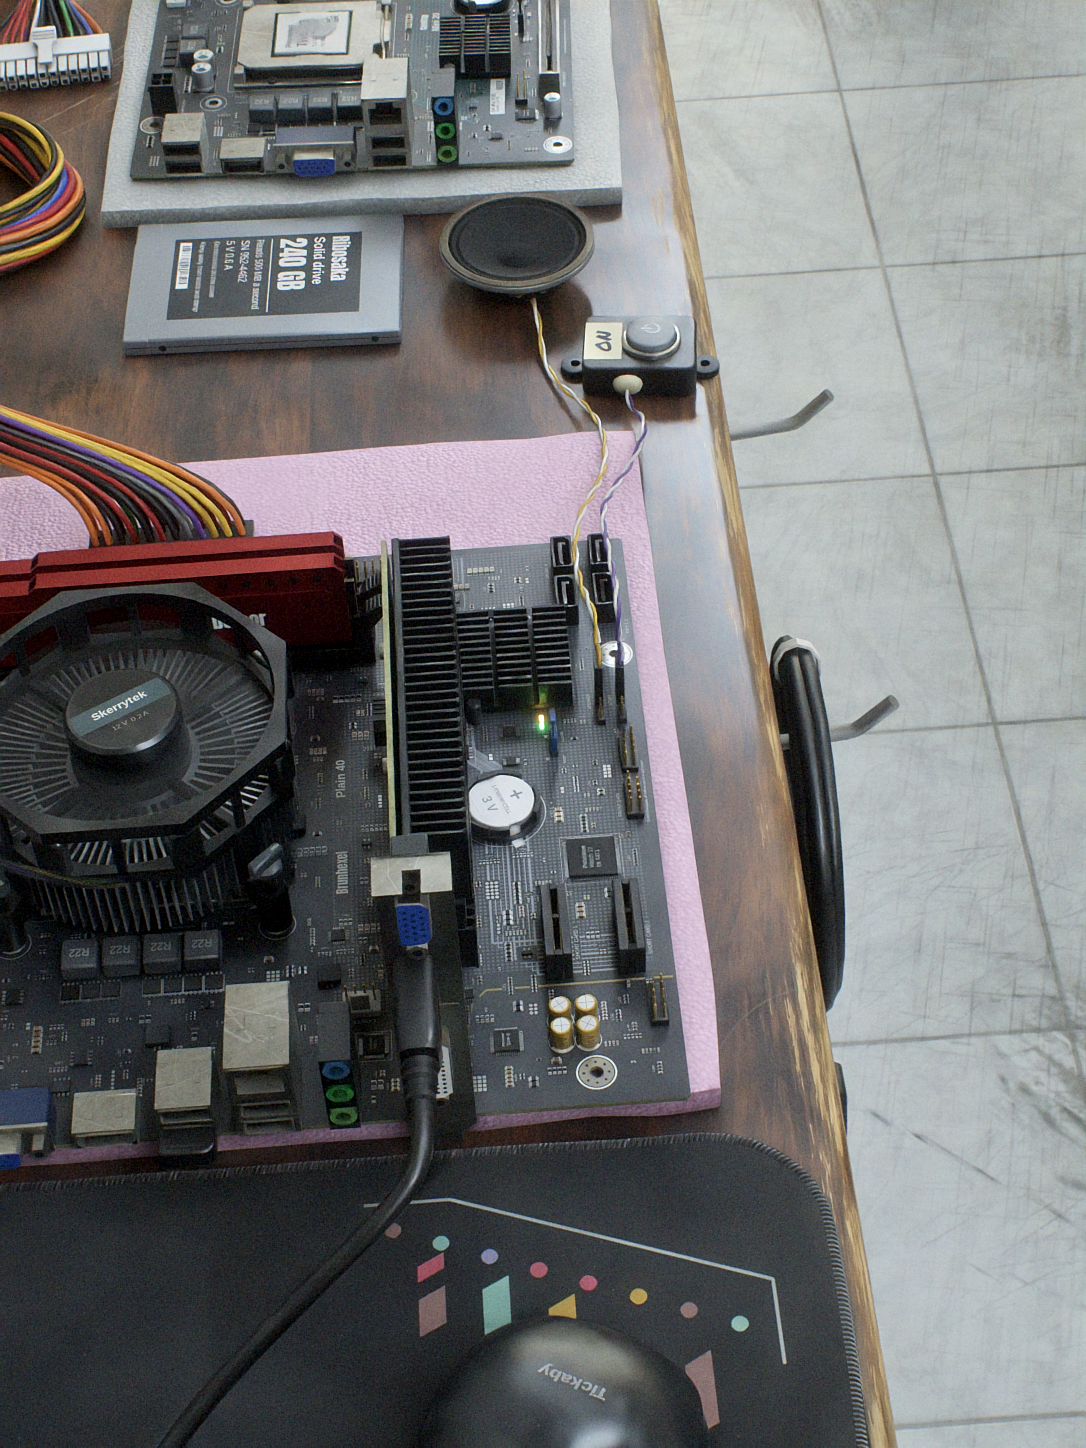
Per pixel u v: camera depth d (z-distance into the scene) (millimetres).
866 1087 1815
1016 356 2354
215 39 1033
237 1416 631
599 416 886
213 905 726
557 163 969
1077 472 2244
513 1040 688
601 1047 687
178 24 1041
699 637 812
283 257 943
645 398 892
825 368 2353
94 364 916
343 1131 683
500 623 781
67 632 739
